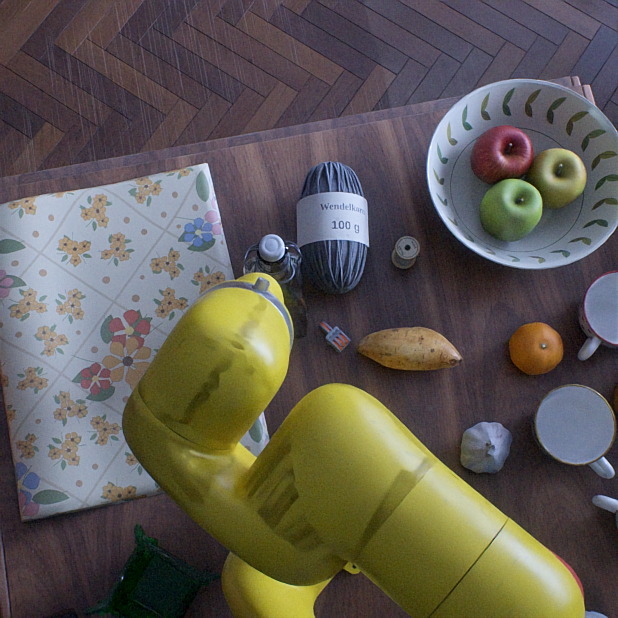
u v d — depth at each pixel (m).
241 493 0.519
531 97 1.020
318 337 1.021
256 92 1.913
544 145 1.052
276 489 0.498
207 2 1.962
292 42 1.939
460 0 1.963
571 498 0.980
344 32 1.944
